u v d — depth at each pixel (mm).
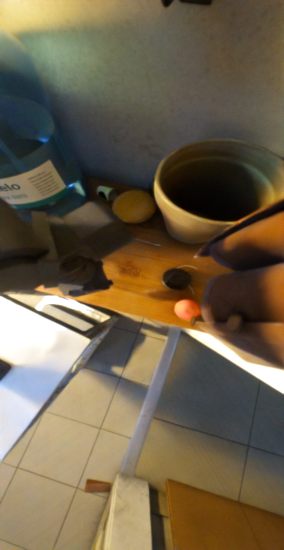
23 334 462
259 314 113
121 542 650
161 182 360
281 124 320
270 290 106
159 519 776
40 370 436
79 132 439
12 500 881
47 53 301
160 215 536
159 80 300
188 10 224
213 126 351
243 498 877
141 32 252
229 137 364
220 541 706
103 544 713
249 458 924
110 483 895
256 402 1001
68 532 845
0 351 450
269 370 278
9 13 266
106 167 537
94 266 265
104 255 189
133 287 468
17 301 525
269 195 353
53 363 440
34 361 442
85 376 1045
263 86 276
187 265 486
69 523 854
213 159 380
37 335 461
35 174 339
